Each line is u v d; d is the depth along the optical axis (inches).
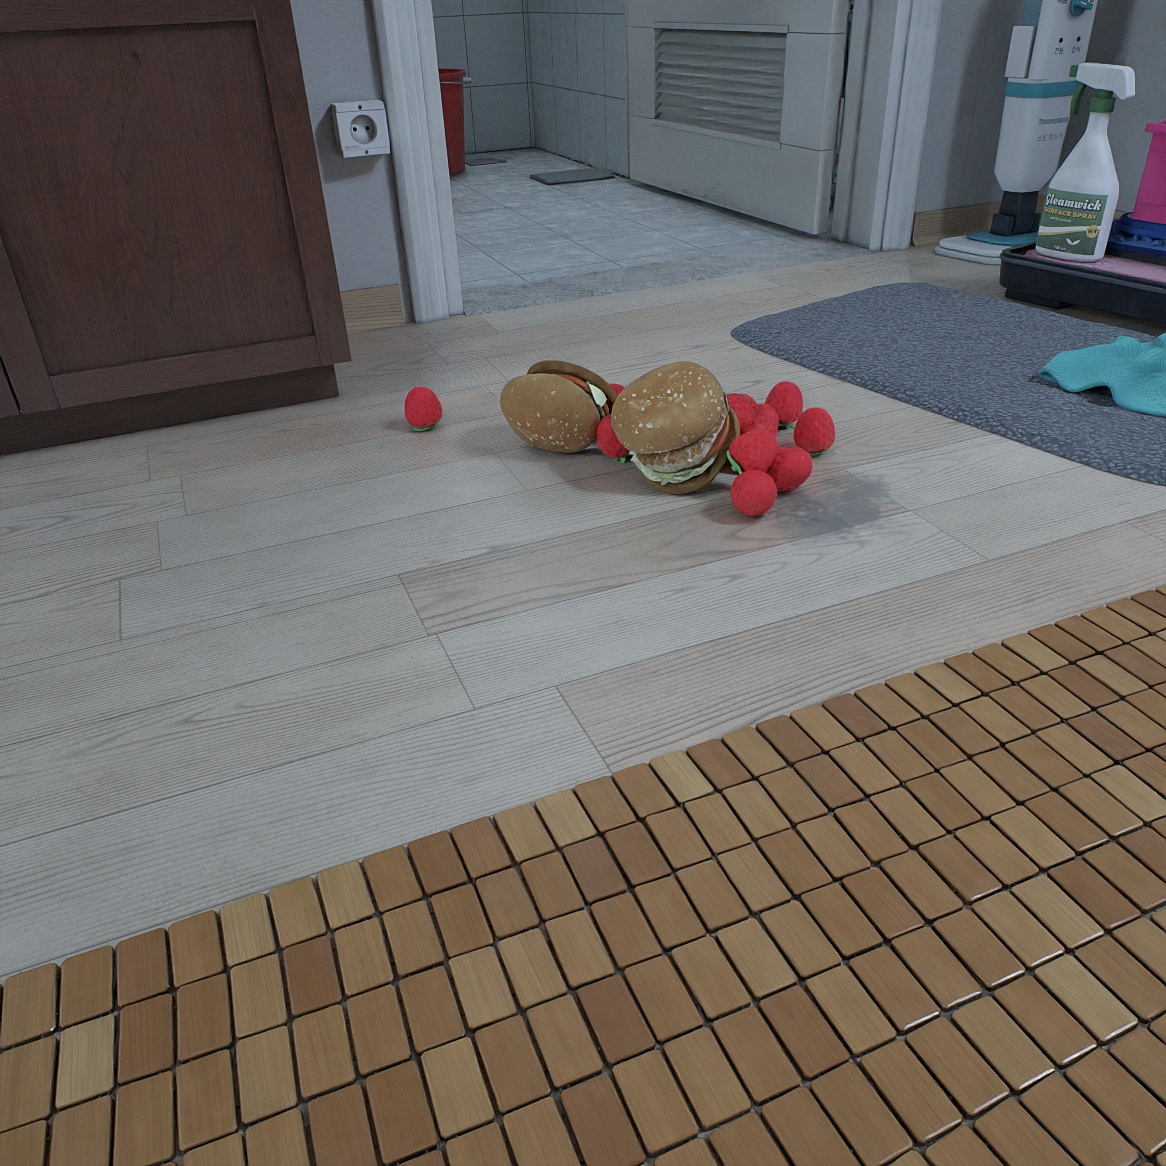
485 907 22.43
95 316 43.98
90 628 33.46
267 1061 19.36
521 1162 17.52
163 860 24.29
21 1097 18.91
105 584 35.96
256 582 35.69
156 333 45.33
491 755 27.17
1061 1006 19.77
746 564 35.51
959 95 71.12
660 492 40.77
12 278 41.72
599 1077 18.84
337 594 34.77
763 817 24.50
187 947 21.76
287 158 43.66
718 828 24.24
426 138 57.77
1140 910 21.82
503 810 25.34
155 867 24.10
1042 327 55.84
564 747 27.35
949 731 27.01
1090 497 38.99
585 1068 19.00
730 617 32.61
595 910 22.21
